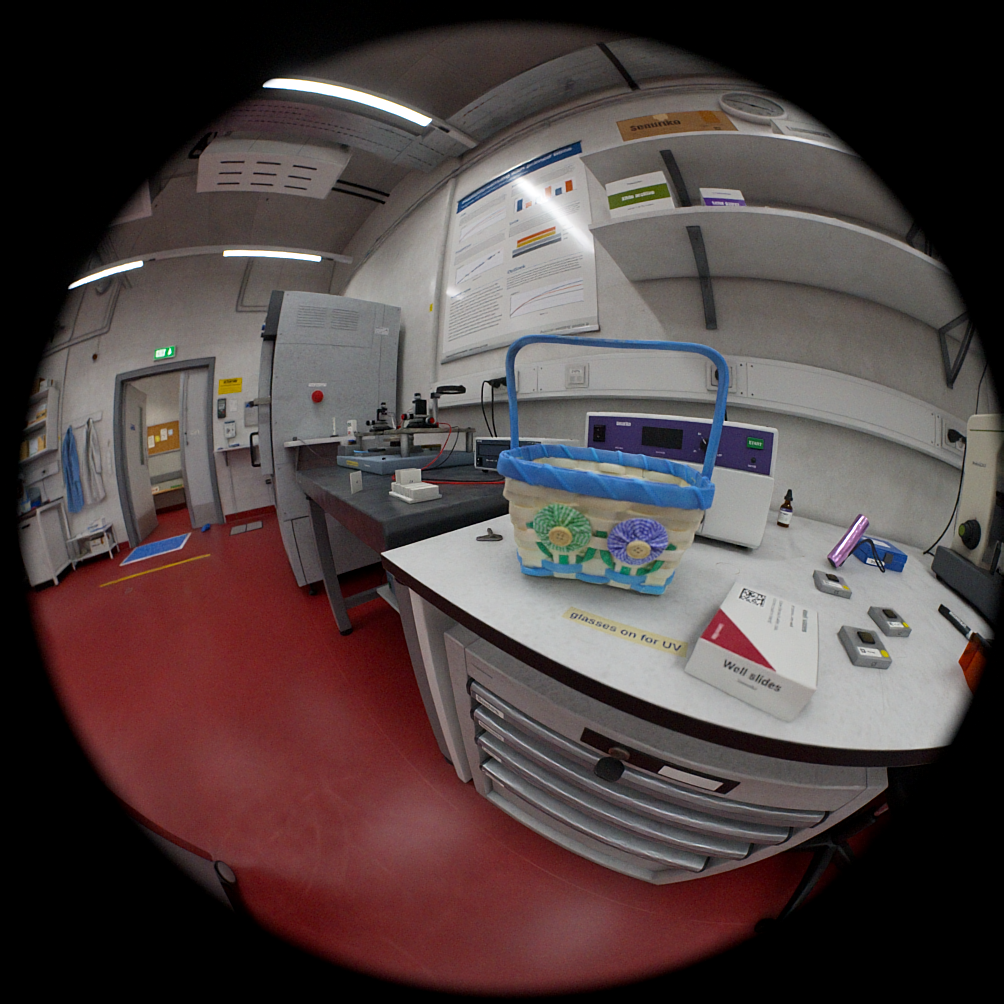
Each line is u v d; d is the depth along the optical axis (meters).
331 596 1.009
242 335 1.953
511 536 0.378
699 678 0.129
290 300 0.853
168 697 0.329
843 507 0.403
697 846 0.111
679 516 0.175
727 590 0.225
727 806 0.100
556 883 0.212
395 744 0.610
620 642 0.174
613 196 0.380
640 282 0.638
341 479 0.651
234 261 1.345
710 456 0.209
